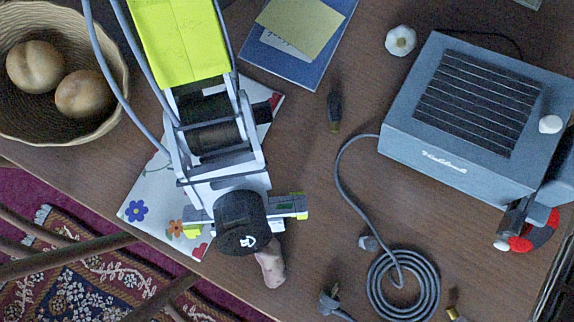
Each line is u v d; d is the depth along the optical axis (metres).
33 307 1.286
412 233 0.589
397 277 0.577
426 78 0.486
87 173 0.606
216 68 0.331
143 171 0.590
